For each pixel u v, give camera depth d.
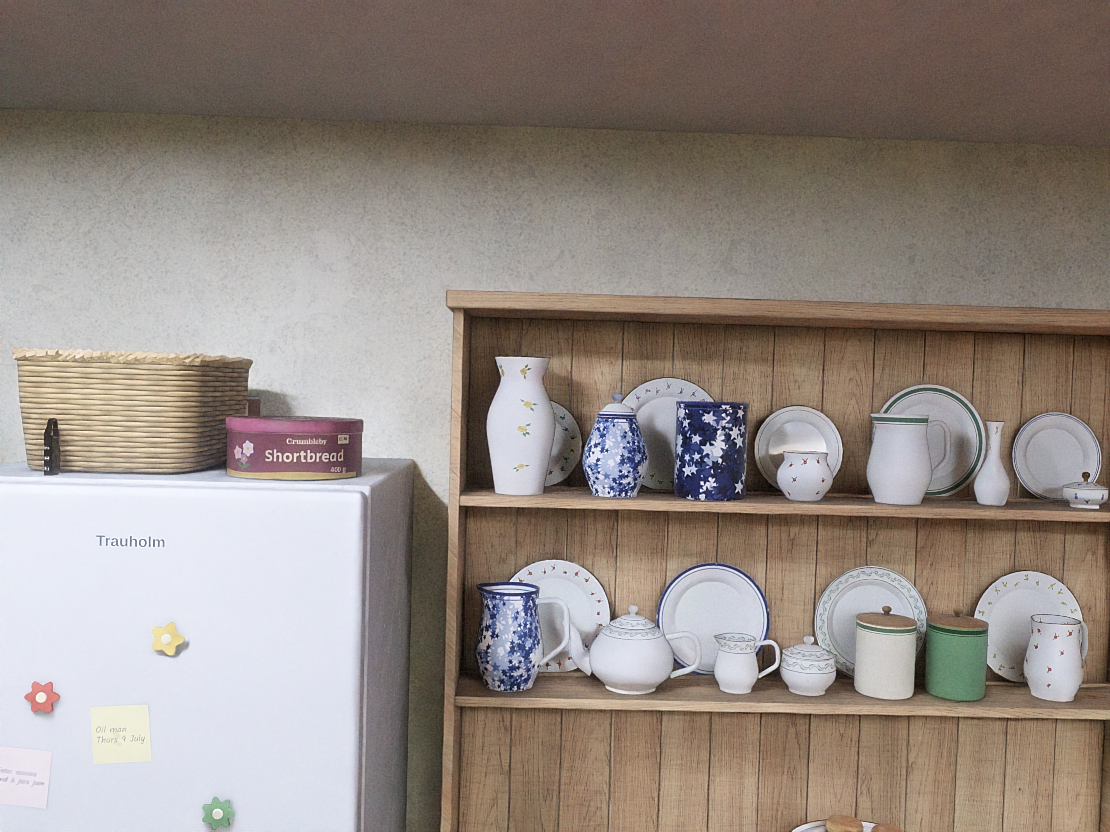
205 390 1.529
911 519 1.955
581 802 1.961
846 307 1.722
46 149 1.908
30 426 1.467
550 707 1.770
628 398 1.915
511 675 1.788
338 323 1.933
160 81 1.702
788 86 1.630
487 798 1.956
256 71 1.631
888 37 1.395
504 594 1.787
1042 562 1.964
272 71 1.629
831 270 1.952
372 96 1.755
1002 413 1.951
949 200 1.952
